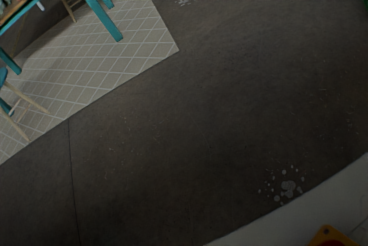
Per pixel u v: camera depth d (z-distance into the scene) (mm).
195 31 1906
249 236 362
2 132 2271
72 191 1553
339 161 1075
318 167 1102
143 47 2030
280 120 1294
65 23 2953
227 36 1753
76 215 1448
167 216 1252
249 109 1395
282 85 1394
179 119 1535
